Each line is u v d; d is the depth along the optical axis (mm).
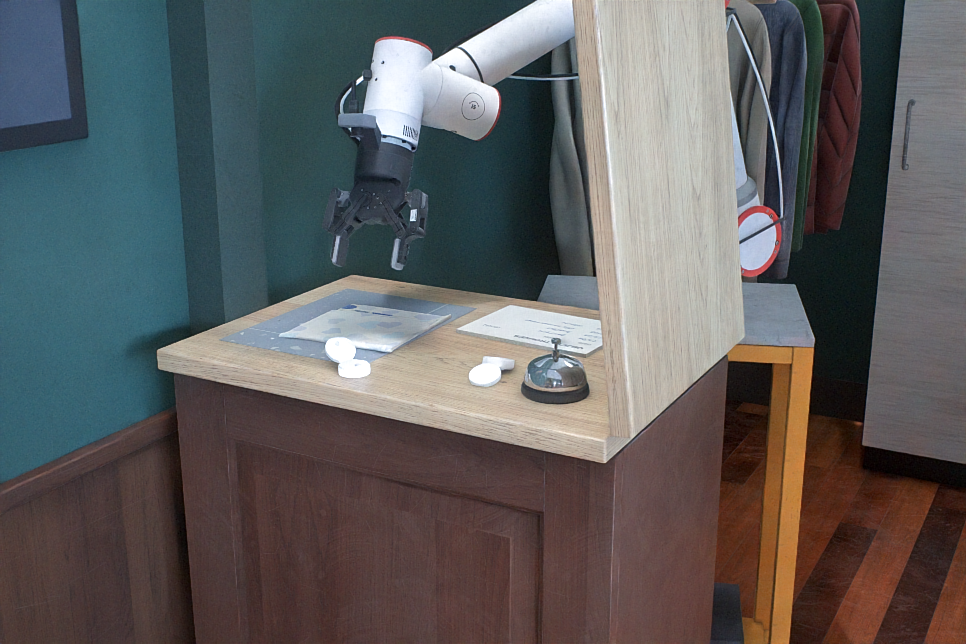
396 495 1515
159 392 1739
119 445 1648
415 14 2206
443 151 2366
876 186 3811
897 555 3117
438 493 1484
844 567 3056
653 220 1325
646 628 1525
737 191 1855
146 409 1720
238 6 1672
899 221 3353
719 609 2250
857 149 3811
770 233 1902
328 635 1634
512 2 2535
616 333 1262
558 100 2563
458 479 1453
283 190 1932
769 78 2339
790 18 2588
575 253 2636
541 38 1769
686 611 1679
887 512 3363
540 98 2718
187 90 1664
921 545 3170
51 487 1549
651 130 1315
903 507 3394
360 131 1495
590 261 2631
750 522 3306
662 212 1349
